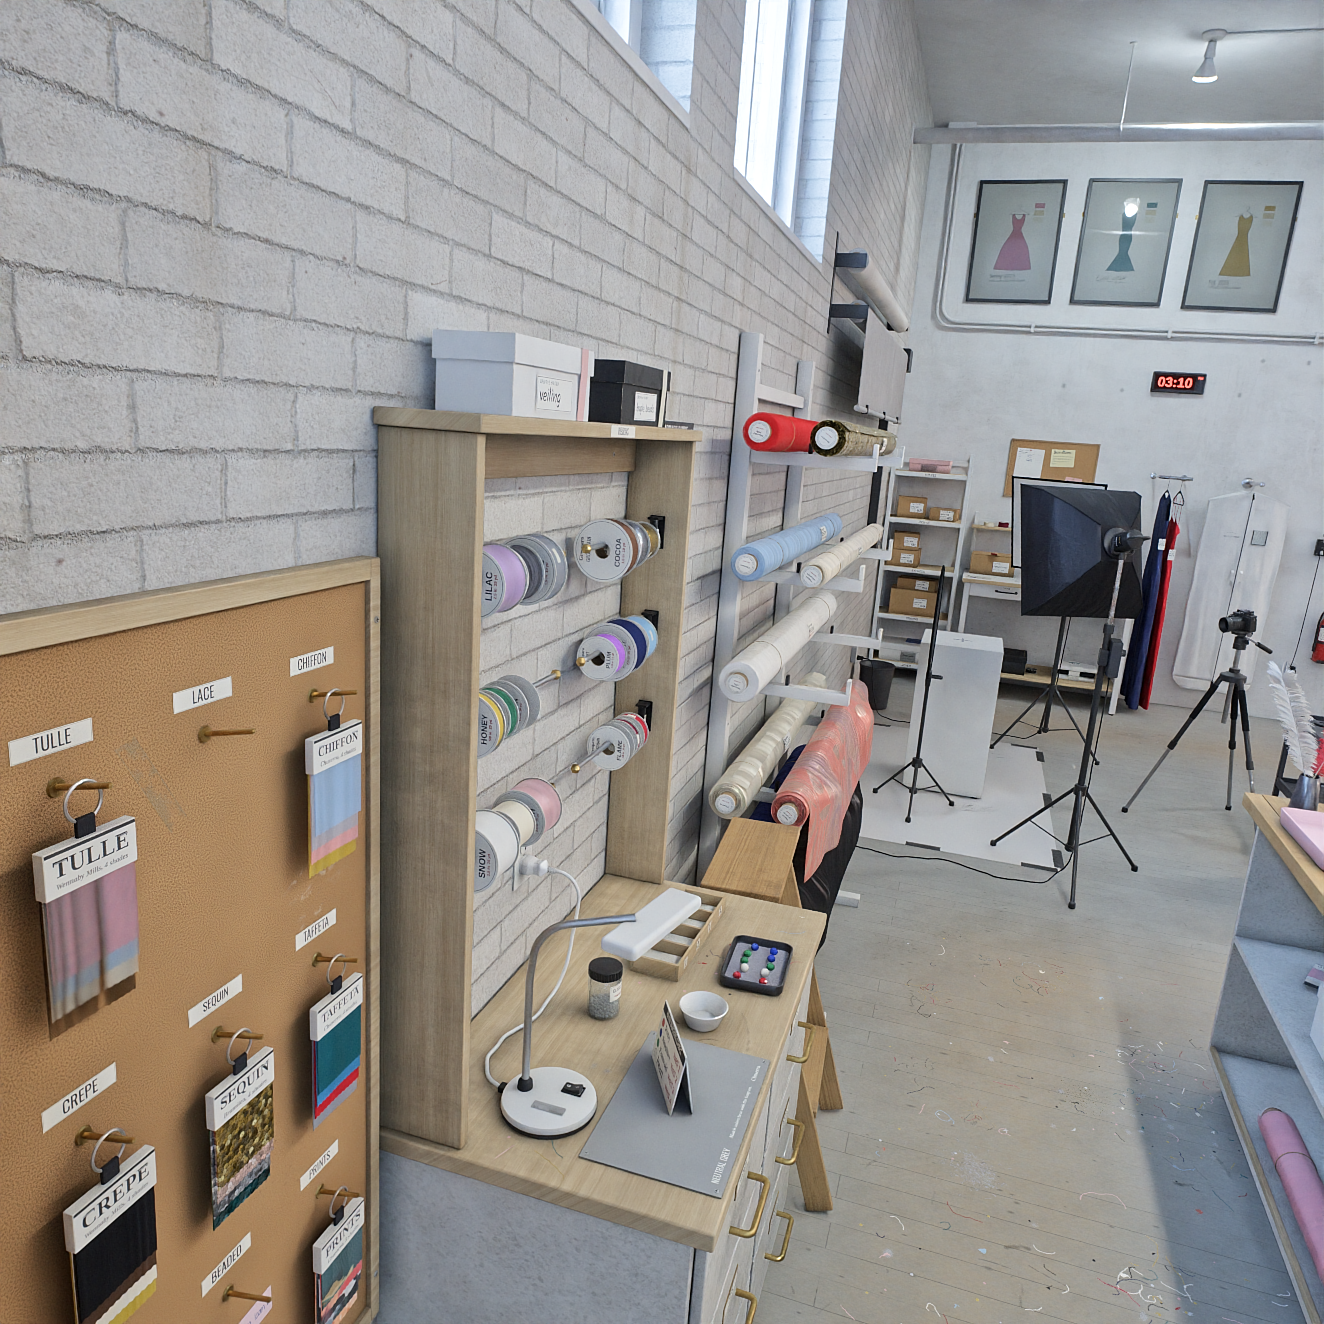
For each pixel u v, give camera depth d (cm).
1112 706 722.0
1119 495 430.9
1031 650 791.5
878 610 792.0
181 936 95.9
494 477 145.4
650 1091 151.6
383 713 126.1
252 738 101.8
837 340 440.7
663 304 211.7
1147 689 724.8
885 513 783.6
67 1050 84.6
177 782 92.6
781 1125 195.0
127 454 84.9
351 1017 121.2
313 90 100.6
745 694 269.1
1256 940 284.5
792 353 349.6
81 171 77.2
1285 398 704.9
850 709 364.3
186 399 90.3
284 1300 121.3
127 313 83.0
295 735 108.5
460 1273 141.5
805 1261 223.3
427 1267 143.2
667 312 214.9
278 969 111.2
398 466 118.4
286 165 98.4
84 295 78.9
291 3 96.1
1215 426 721.5
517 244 146.2
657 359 212.8
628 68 176.7
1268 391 707.2
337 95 104.2
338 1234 124.6
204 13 86.4
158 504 88.8
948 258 748.1
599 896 213.6
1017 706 730.3
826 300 400.5
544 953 189.2
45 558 78.7
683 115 206.5
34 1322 85.2
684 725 276.2
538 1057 158.2
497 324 143.7
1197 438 726.5
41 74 73.0
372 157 111.1
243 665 99.1
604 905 209.8
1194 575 730.4
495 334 121.9
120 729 85.4
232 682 97.9
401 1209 142.4
